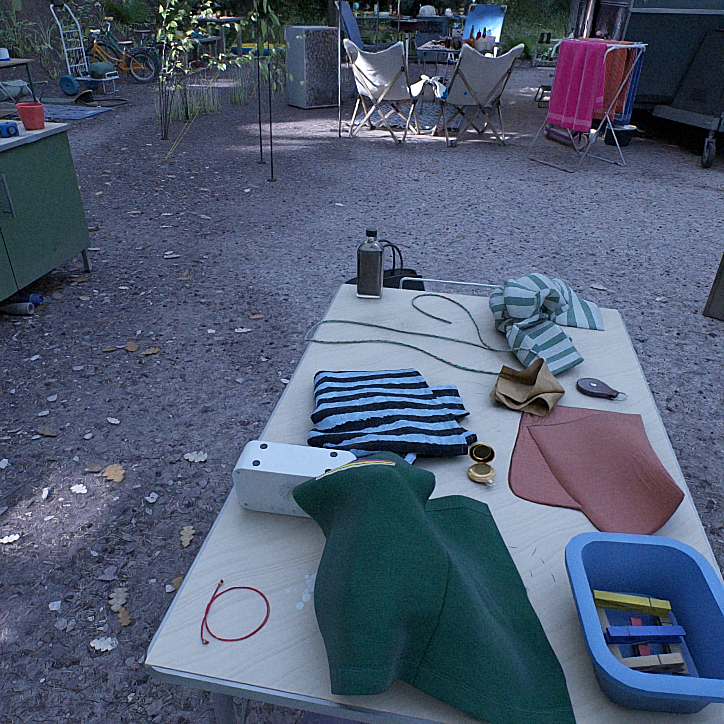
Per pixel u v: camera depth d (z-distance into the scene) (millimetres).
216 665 576
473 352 1084
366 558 533
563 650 595
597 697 556
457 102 5758
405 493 565
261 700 557
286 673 571
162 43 9381
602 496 765
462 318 1195
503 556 686
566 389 988
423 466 822
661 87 5520
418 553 538
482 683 526
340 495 591
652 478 741
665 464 834
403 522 549
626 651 591
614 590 645
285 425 894
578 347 1105
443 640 524
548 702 546
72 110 6972
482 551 687
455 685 521
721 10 4992
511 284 1091
